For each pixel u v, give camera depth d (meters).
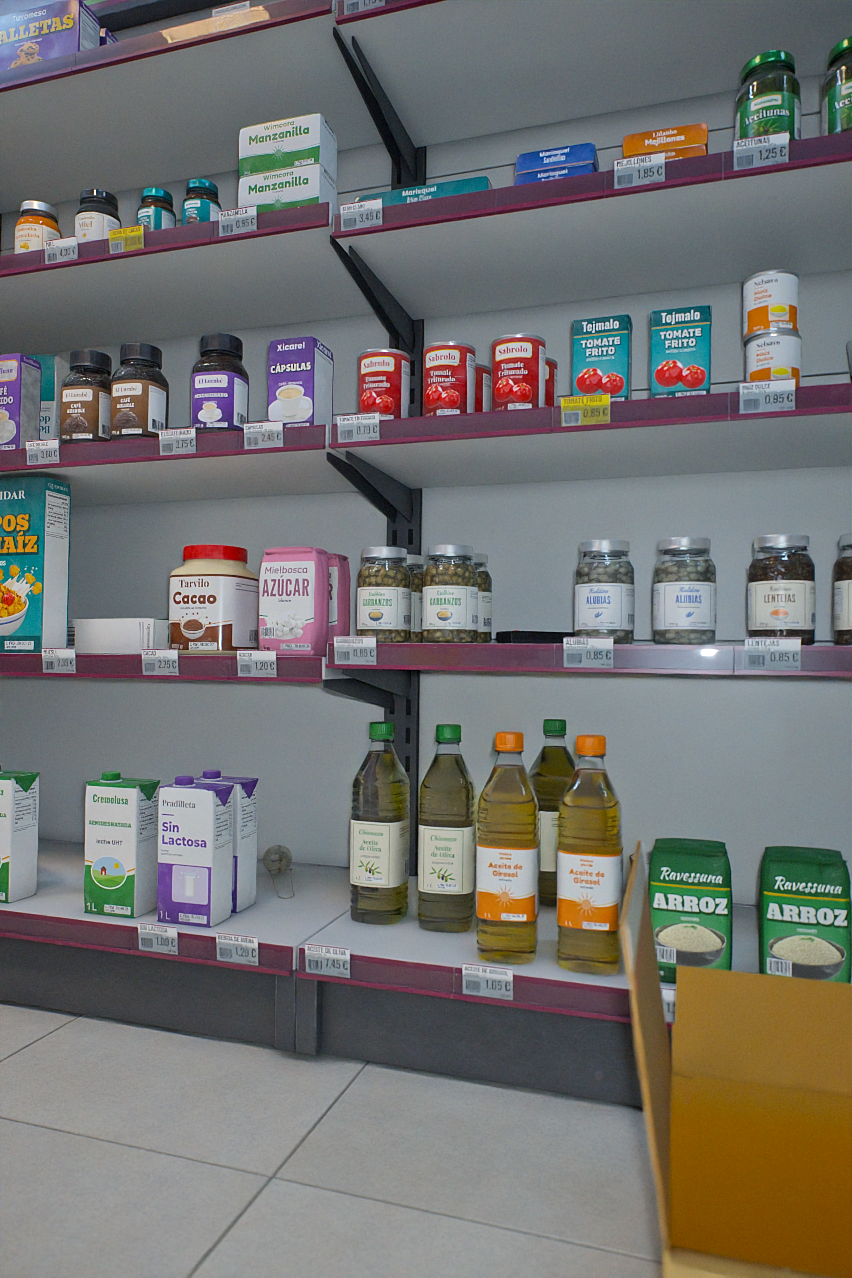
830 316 1.324
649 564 1.396
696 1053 0.784
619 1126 0.975
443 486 1.487
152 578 1.687
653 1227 0.802
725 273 1.322
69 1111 0.993
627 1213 0.822
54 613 1.424
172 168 1.637
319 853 1.561
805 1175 0.745
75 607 1.741
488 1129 0.966
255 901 1.329
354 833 1.231
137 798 1.240
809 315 1.333
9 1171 0.876
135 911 1.236
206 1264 0.746
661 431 1.116
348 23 1.231
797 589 1.047
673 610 1.089
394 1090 1.051
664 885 1.009
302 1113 0.995
